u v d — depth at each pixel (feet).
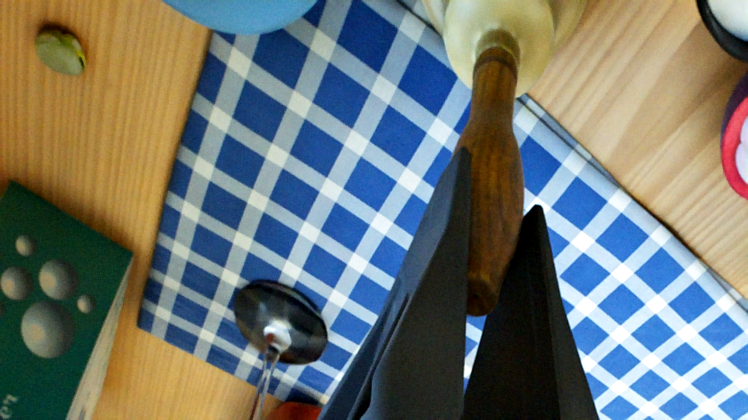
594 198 1.134
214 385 1.619
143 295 1.385
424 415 0.419
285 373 1.552
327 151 1.092
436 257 0.484
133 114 1.052
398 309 0.547
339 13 0.912
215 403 1.678
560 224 1.182
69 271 1.183
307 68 0.979
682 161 1.082
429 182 1.131
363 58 0.964
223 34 0.937
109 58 0.975
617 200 1.134
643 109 1.017
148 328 1.453
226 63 0.971
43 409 1.076
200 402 1.678
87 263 1.213
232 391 1.634
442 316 0.465
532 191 1.131
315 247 1.253
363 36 0.937
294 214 1.195
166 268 1.304
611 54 0.954
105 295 1.220
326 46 0.951
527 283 0.601
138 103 1.037
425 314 0.453
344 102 1.023
